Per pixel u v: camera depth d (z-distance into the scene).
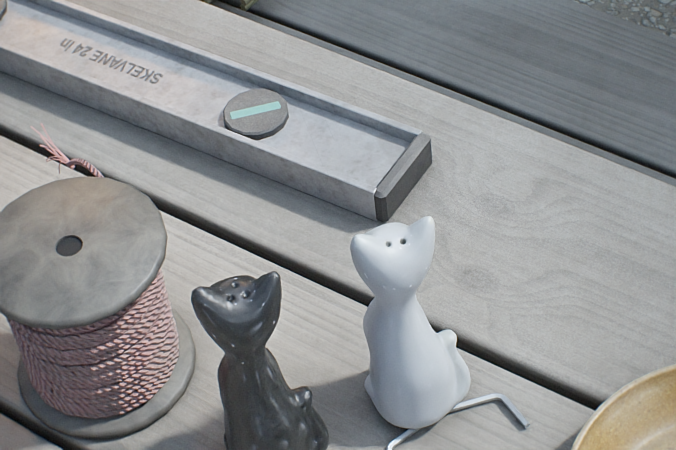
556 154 0.897
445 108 0.927
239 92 0.928
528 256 0.850
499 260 0.850
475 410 0.789
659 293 0.827
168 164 0.916
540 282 0.838
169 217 0.889
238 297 0.708
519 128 0.912
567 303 0.828
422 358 0.755
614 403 0.756
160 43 0.954
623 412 0.760
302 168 0.878
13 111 0.955
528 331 0.818
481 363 0.808
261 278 0.709
